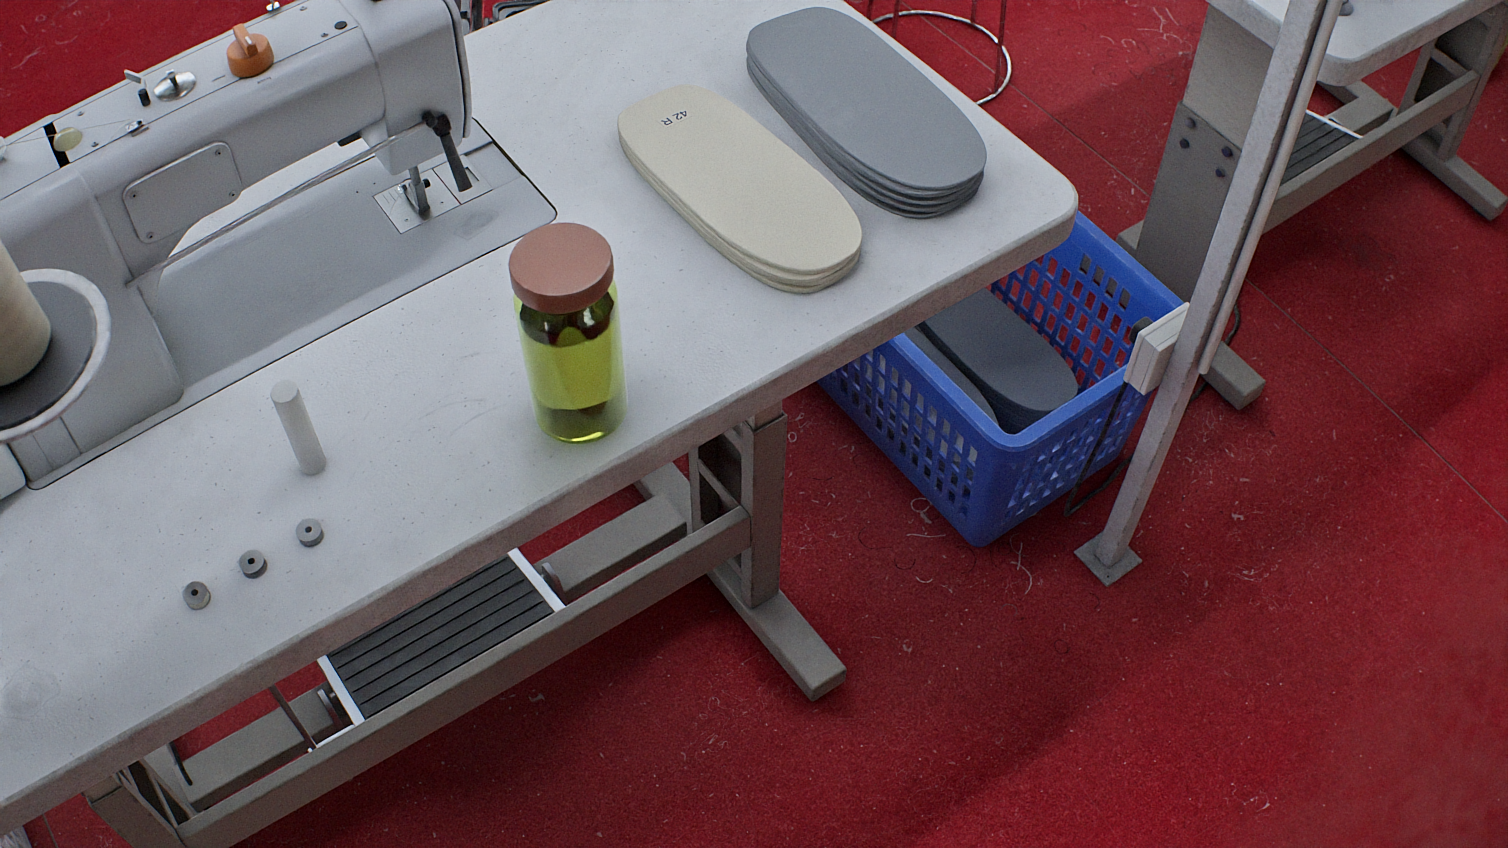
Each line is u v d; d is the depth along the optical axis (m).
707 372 1.099
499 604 1.693
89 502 1.014
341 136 1.037
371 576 0.982
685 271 1.164
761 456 1.516
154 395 1.057
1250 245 1.350
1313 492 1.953
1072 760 1.703
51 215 0.899
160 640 0.944
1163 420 1.607
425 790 1.667
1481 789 1.656
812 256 1.143
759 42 1.298
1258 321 2.154
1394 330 2.151
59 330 0.727
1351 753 1.698
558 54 1.341
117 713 0.906
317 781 1.424
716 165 1.208
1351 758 1.694
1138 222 2.282
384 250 1.177
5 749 0.882
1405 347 2.129
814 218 1.170
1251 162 1.278
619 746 1.712
